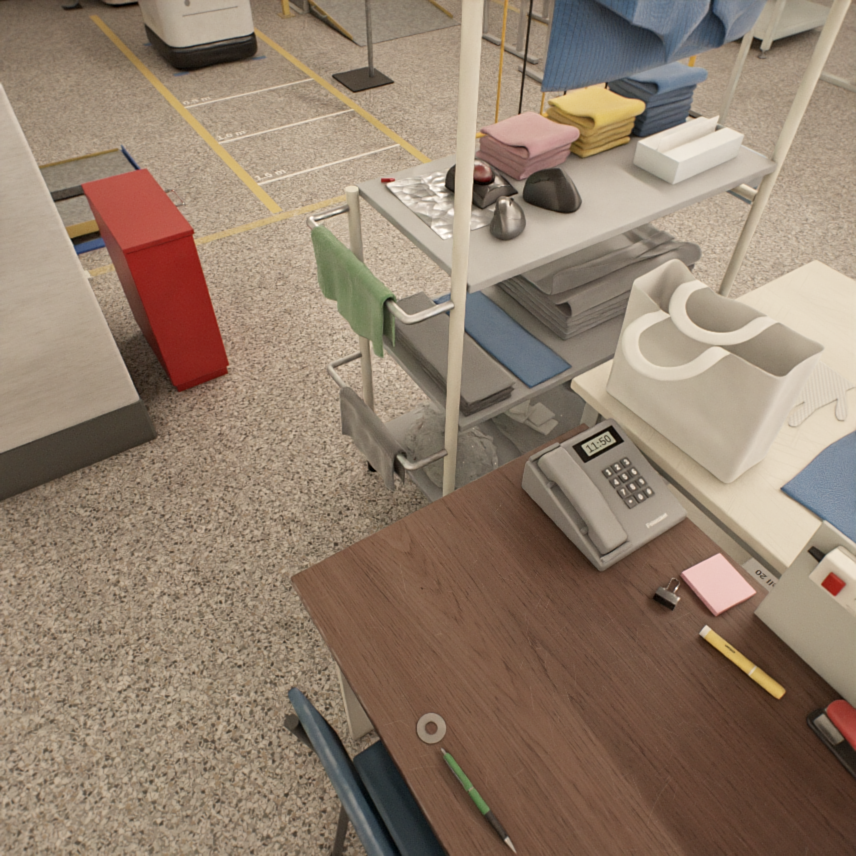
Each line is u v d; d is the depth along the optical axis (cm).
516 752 88.4
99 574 189.4
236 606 183.4
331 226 309.7
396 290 278.3
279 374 244.1
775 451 122.1
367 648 97.5
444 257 129.9
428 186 147.7
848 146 366.6
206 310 221.4
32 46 444.5
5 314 172.4
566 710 92.1
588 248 185.0
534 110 394.0
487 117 387.2
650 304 111.0
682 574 105.4
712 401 111.5
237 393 237.3
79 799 152.3
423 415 209.4
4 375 182.2
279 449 220.5
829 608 89.5
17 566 190.9
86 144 357.9
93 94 398.7
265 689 168.6
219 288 277.5
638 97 160.6
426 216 139.5
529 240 134.2
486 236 135.0
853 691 91.9
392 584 104.3
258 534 198.7
